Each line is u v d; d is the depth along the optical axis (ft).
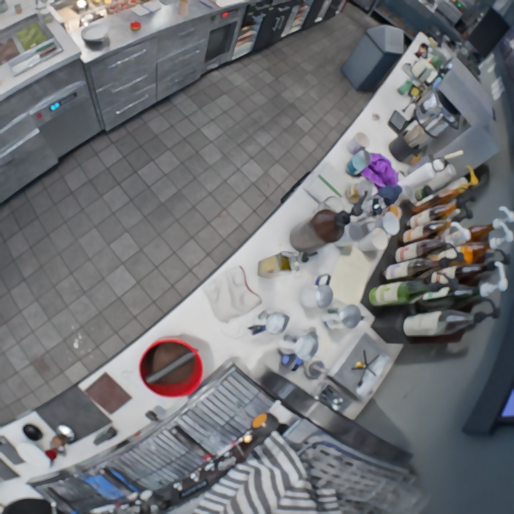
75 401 1.592
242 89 8.161
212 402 1.621
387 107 4.421
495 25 4.925
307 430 0.869
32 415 1.353
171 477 1.116
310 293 2.363
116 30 4.754
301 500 0.432
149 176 6.188
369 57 8.311
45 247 4.881
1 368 3.245
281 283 2.573
